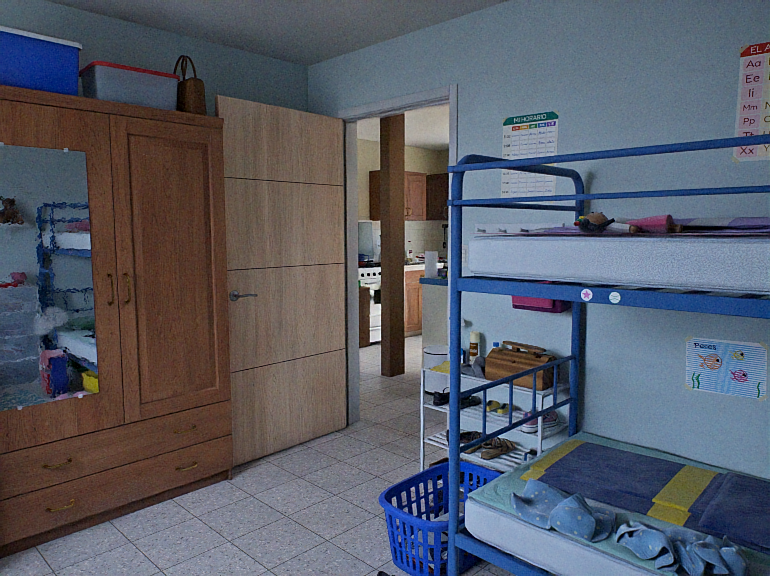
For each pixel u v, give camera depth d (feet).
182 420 9.282
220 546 7.967
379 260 23.656
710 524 5.674
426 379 15.252
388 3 9.216
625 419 8.293
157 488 9.059
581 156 5.117
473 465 8.530
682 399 7.723
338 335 12.294
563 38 8.521
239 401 10.551
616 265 5.083
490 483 6.827
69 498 8.135
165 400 9.054
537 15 8.786
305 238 11.447
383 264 16.866
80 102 7.863
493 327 9.784
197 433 9.488
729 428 7.348
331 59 12.177
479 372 9.022
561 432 9.029
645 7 7.681
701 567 4.938
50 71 7.898
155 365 8.902
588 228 5.637
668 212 7.671
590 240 5.265
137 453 8.791
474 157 6.367
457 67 9.906
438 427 12.716
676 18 7.425
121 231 8.394
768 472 7.080
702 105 7.289
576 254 5.340
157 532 8.341
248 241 10.466
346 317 12.659
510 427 7.359
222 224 9.552
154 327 8.849
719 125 7.172
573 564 5.601
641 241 4.947
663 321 7.820
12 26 8.770
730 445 7.355
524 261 5.732
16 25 8.806
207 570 7.407
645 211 7.879
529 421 7.702
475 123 9.732
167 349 9.023
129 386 8.633
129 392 8.639
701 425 7.580
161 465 9.080
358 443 11.781
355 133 12.476
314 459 10.969
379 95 11.265
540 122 8.881
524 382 8.546
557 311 8.396
